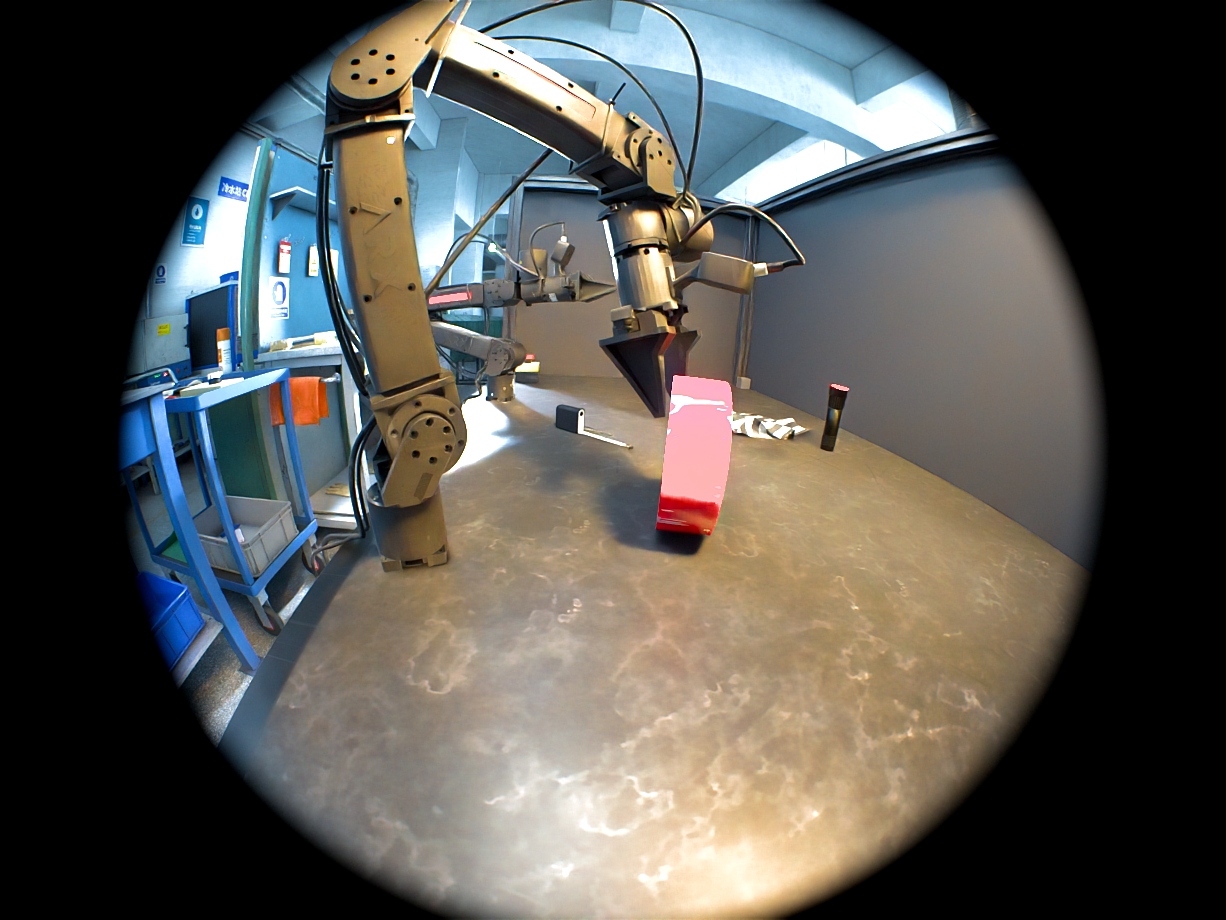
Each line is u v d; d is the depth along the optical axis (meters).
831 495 0.450
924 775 0.101
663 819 0.111
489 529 0.333
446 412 0.248
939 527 0.363
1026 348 0.335
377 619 0.207
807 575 0.288
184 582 0.814
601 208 1.086
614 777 0.132
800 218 0.906
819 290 0.877
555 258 0.711
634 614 0.244
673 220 0.319
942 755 0.108
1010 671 0.141
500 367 0.792
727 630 0.231
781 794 0.117
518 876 0.079
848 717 0.153
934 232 0.477
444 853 0.082
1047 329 0.286
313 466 1.486
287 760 0.094
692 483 0.279
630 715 0.168
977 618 0.205
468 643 0.204
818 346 0.908
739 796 0.119
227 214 1.776
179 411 0.522
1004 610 0.204
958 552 0.306
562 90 0.212
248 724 0.101
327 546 0.269
